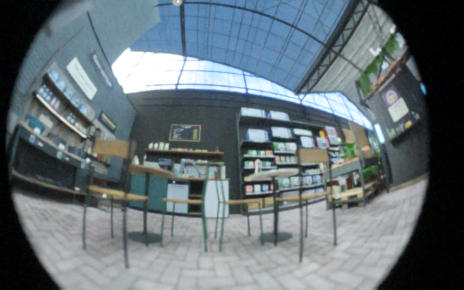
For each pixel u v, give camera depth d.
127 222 1.296
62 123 1.060
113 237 0.695
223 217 1.003
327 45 2.740
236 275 0.491
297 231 1.106
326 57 3.429
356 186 1.618
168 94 4.579
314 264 0.398
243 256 0.747
